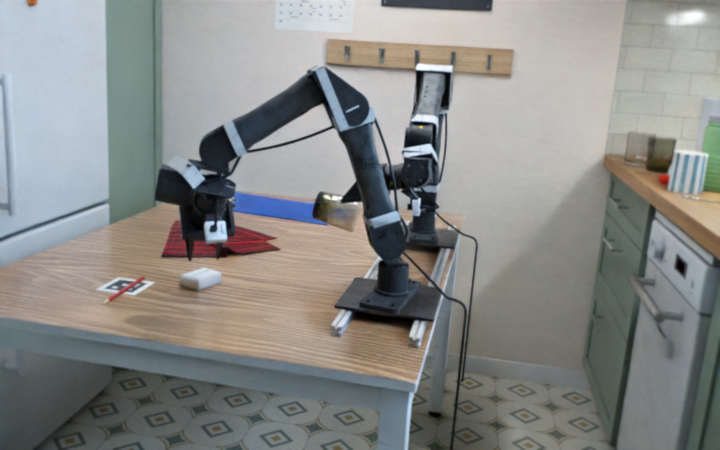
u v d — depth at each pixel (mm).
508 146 2550
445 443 2235
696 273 1414
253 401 2429
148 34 2599
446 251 1738
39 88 1846
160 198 1220
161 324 1223
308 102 1219
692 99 2389
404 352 1168
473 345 2741
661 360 1604
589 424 2414
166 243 1720
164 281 1449
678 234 1584
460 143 2581
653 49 2379
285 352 1139
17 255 1826
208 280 1418
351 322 1287
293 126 2692
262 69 2668
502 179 2580
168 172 1207
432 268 1658
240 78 2692
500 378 2729
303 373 1102
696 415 1392
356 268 1621
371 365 1110
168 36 2712
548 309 2651
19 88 1766
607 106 2453
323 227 1992
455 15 2487
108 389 2450
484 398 2556
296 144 2705
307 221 2040
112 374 2563
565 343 2667
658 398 1598
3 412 1835
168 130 2797
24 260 1529
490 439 2276
